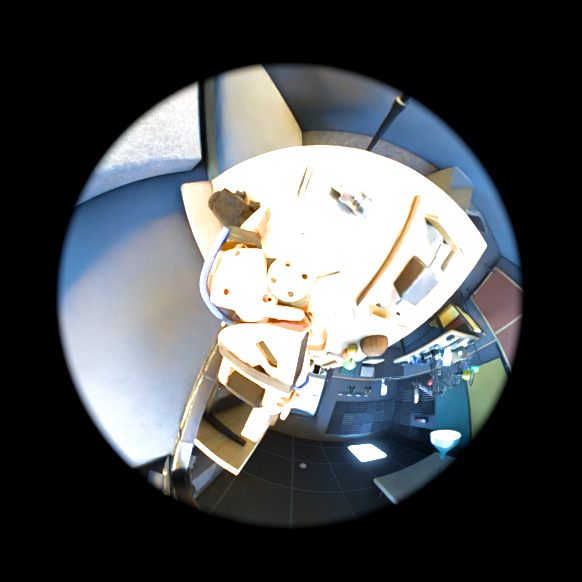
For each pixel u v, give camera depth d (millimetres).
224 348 56
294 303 53
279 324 51
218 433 94
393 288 120
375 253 115
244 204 86
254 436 109
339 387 1701
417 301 80
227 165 92
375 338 239
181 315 143
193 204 85
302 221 118
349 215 96
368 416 955
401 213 57
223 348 53
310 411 2185
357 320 232
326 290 178
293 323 60
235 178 85
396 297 127
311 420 1209
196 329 183
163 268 92
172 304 121
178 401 81
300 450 504
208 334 221
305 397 2586
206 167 63
